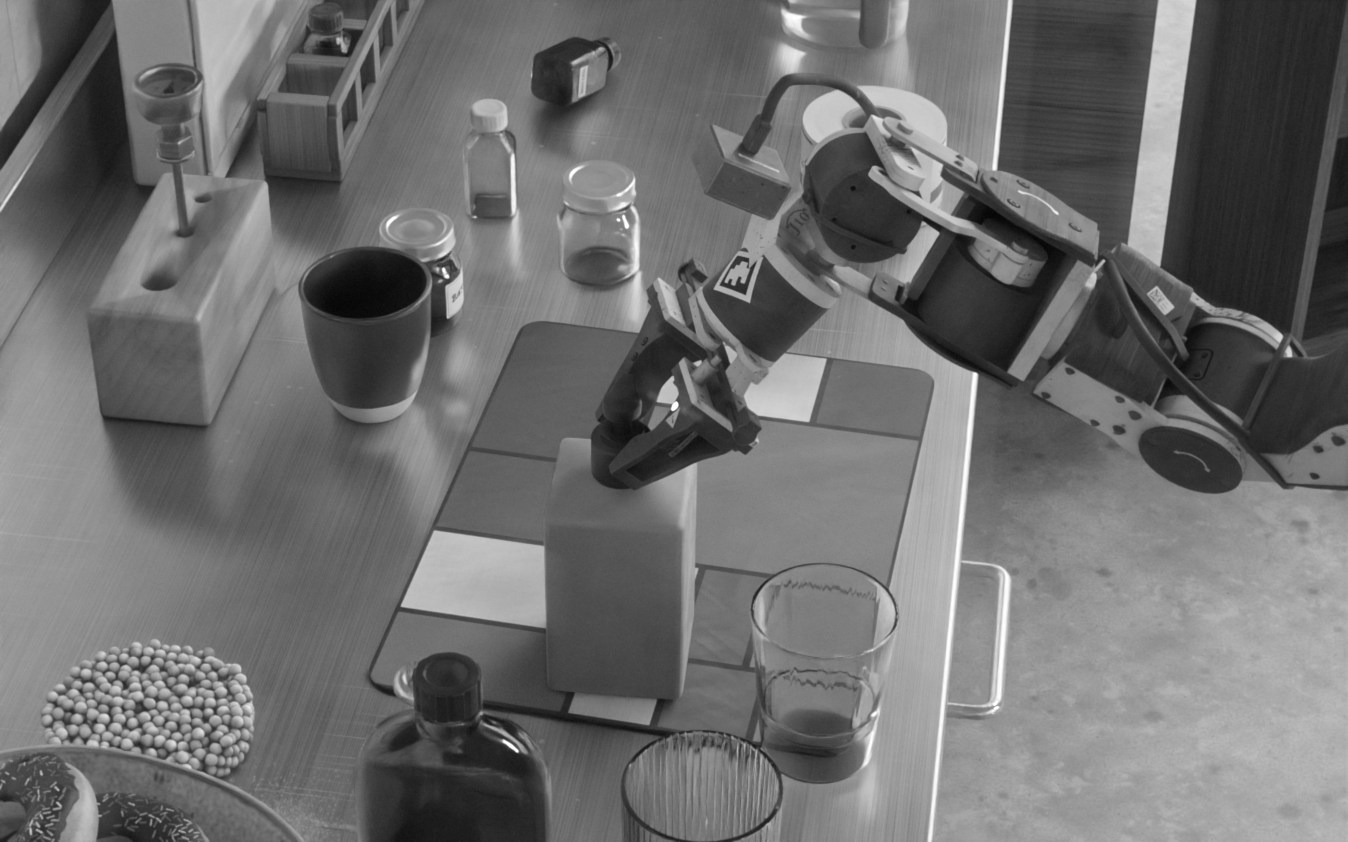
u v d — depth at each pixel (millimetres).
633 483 1471
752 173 1398
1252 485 3144
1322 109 2937
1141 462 3179
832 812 1483
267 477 1718
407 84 2116
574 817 1479
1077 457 3186
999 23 2201
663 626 1514
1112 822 2706
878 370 1809
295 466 1727
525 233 1946
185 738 1490
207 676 1533
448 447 1744
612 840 1465
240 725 1499
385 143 2045
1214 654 2909
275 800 1488
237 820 1275
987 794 2738
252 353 1826
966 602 2976
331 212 1967
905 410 1773
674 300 1510
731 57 2153
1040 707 2841
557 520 1480
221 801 1280
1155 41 3992
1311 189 2992
